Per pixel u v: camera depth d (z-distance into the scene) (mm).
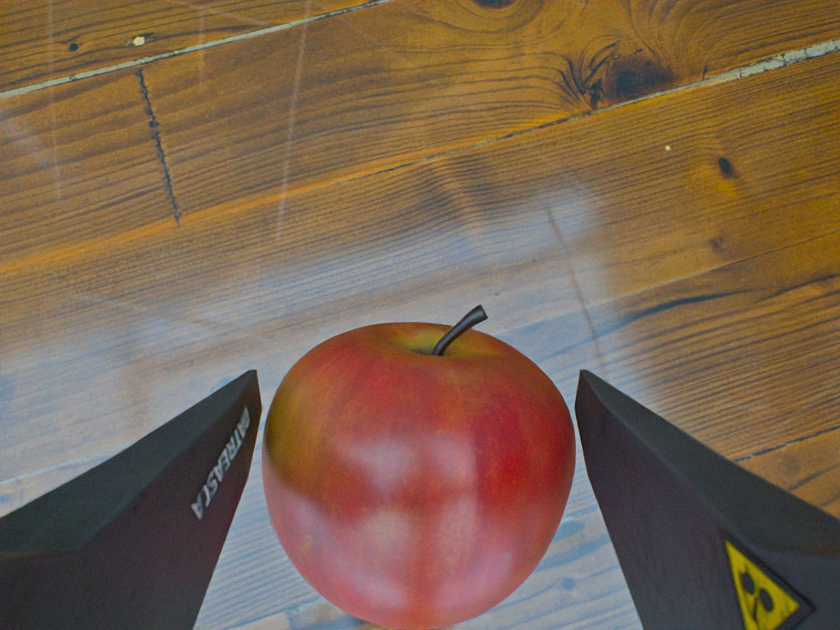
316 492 106
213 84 257
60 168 248
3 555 63
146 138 252
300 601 219
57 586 67
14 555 63
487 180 253
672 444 94
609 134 259
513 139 257
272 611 218
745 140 260
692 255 249
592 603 222
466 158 255
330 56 262
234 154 252
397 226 248
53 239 242
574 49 266
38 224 243
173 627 93
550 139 257
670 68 266
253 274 242
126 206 246
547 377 130
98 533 73
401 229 248
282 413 115
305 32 264
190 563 97
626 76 264
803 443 236
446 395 107
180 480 92
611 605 222
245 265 243
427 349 132
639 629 221
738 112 263
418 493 101
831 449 236
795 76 267
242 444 114
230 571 220
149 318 237
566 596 222
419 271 244
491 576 109
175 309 238
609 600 222
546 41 266
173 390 232
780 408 238
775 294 247
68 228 243
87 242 242
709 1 273
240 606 218
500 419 107
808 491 232
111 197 246
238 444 111
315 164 252
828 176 258
